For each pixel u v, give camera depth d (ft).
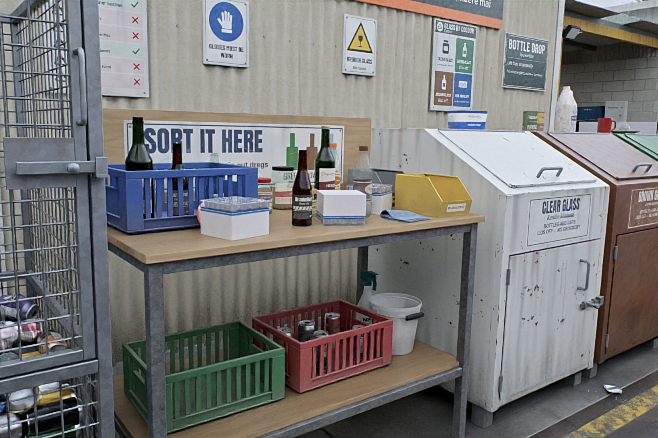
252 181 5.519
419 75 11.407
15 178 3.537
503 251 6.718
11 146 3.500
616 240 8.371
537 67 13.685
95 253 3.896
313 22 9.788
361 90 10.567
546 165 7.863
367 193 6.053
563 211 7.409
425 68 11.516
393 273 8.292
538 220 7.088
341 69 10.221
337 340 6.021
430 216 6.298
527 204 6.903
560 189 7.310
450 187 6.707
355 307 6.951
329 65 10.065
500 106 13.094
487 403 7.060
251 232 4.869
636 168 8.859
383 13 10.644
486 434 7.065
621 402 7.988
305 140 7.269
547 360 7.630
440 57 11.644
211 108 8.859
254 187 5.543
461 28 11.906
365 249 8.054
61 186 3.703
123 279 8.360
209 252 4.416
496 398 7.039
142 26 7.986
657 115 34.072
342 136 7.621
